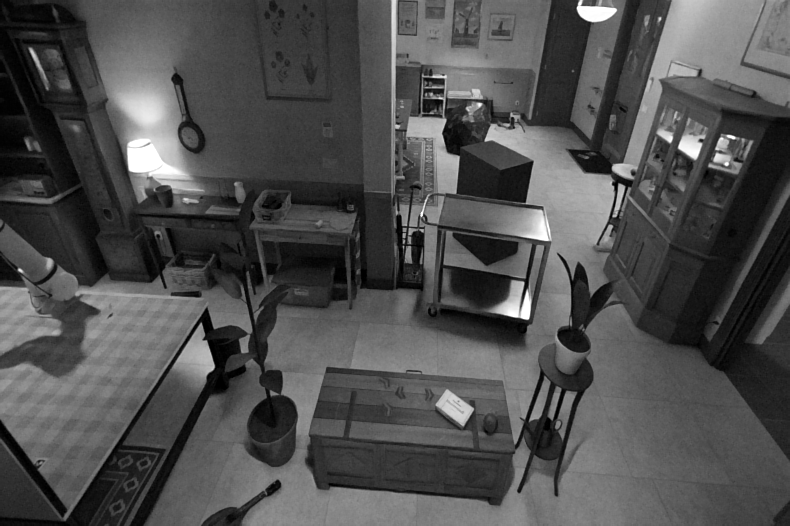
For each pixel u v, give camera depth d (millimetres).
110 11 3104
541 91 8548
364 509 2398
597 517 2400
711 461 2705
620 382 3221
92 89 3256
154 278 4101
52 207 3551
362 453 2272
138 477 2503
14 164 3794
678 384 3222
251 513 2362
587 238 5030
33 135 3636
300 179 3692
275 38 3106
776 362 3443
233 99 3373
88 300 2670
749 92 3004
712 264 3187
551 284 4240
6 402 2032
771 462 2712
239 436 2750
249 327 3596
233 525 2239
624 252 4061
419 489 2403
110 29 3168
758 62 3047
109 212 3922
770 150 2725
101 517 2316
